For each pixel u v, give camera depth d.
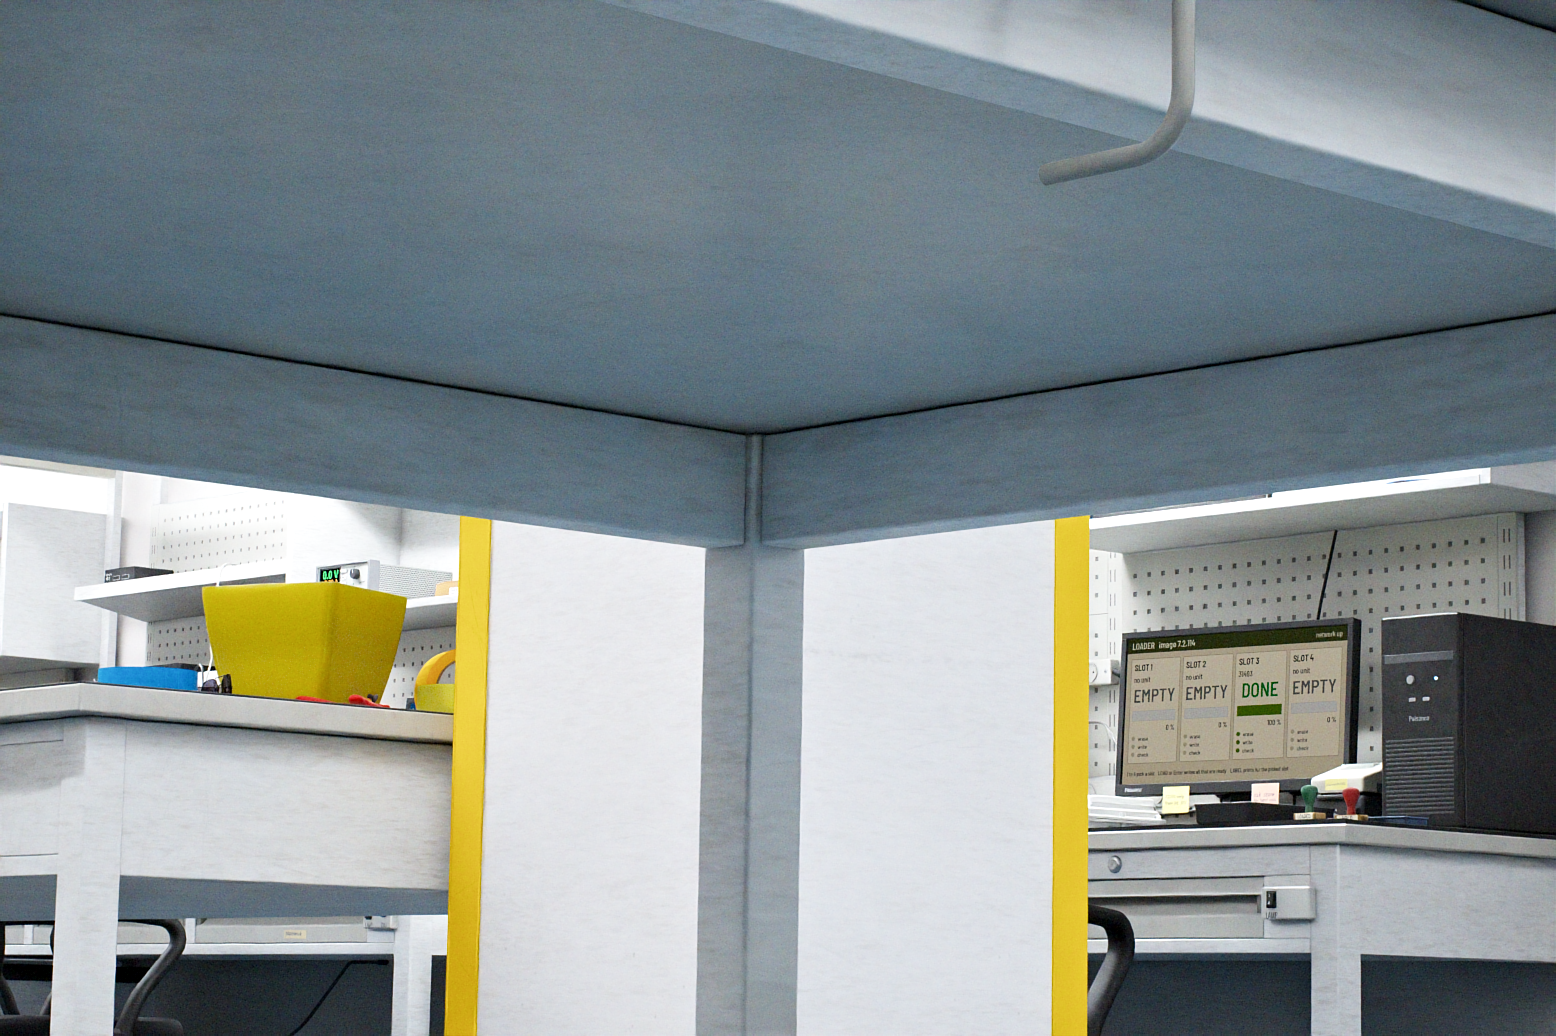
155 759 3.987
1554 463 6.651
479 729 4.131
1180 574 7.454
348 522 9.349
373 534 9.399
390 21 1.155
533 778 4.058
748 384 1.805
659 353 1.725
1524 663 6.506
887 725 3.927
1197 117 1.017
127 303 1.626
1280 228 1.431
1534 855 6.384
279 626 4.410
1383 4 1.079
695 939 3.830
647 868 3.899
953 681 4.001
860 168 1.343
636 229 1.454
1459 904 6.279
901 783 3.933
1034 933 4.050
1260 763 6.943
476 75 1.220
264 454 1.741
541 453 1.856
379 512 9.419
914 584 3.975
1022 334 1.661
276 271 1.550
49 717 3.981
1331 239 1.450
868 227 1.443
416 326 1.668
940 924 3.953
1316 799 6.585
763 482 1.949
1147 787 7.102
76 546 10.405
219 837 4.034
